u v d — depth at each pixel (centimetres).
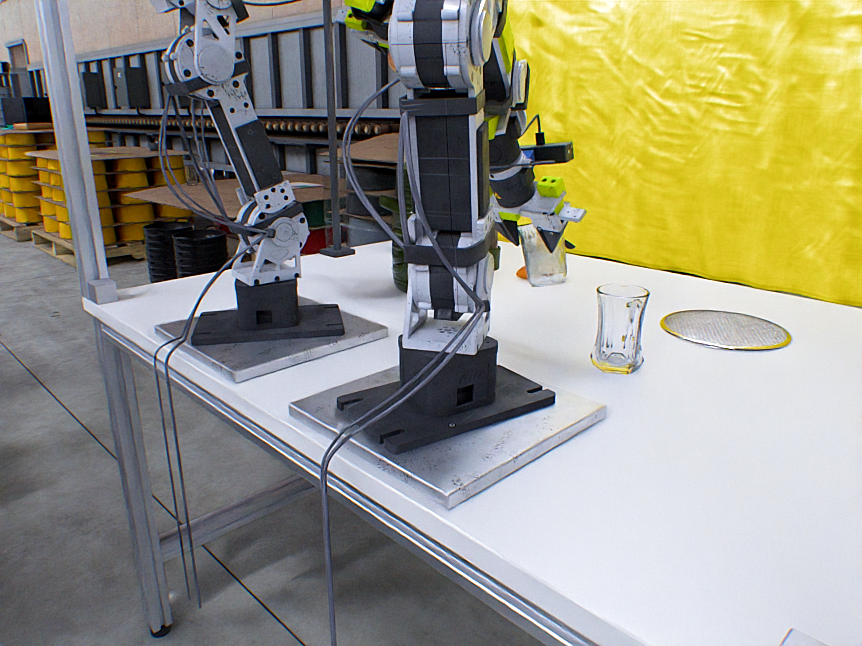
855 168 106.7
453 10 51.3
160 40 669.8
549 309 109.4
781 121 113.4
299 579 155.9
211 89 79.7
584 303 112.8
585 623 44.4
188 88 77.9
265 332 90.4
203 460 208.6
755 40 114.3
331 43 135.7
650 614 43.4
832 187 110.2
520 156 86.6
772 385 79.5
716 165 123.7
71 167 107.4
